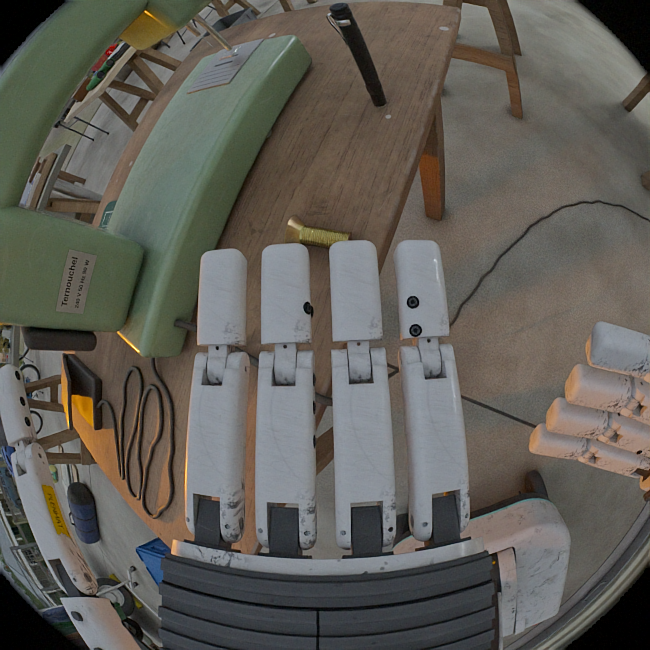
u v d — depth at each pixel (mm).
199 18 152
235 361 80
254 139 246
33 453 53
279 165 261
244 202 272
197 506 62
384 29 230
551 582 315
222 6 1130
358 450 66
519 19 669
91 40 76
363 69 177
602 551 446
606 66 452
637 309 570
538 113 724
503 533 438
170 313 246
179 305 253
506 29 380
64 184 1193
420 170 625
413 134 214
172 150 243
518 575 368
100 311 203
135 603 1654
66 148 643
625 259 597
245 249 266
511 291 784
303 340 79
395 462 878
